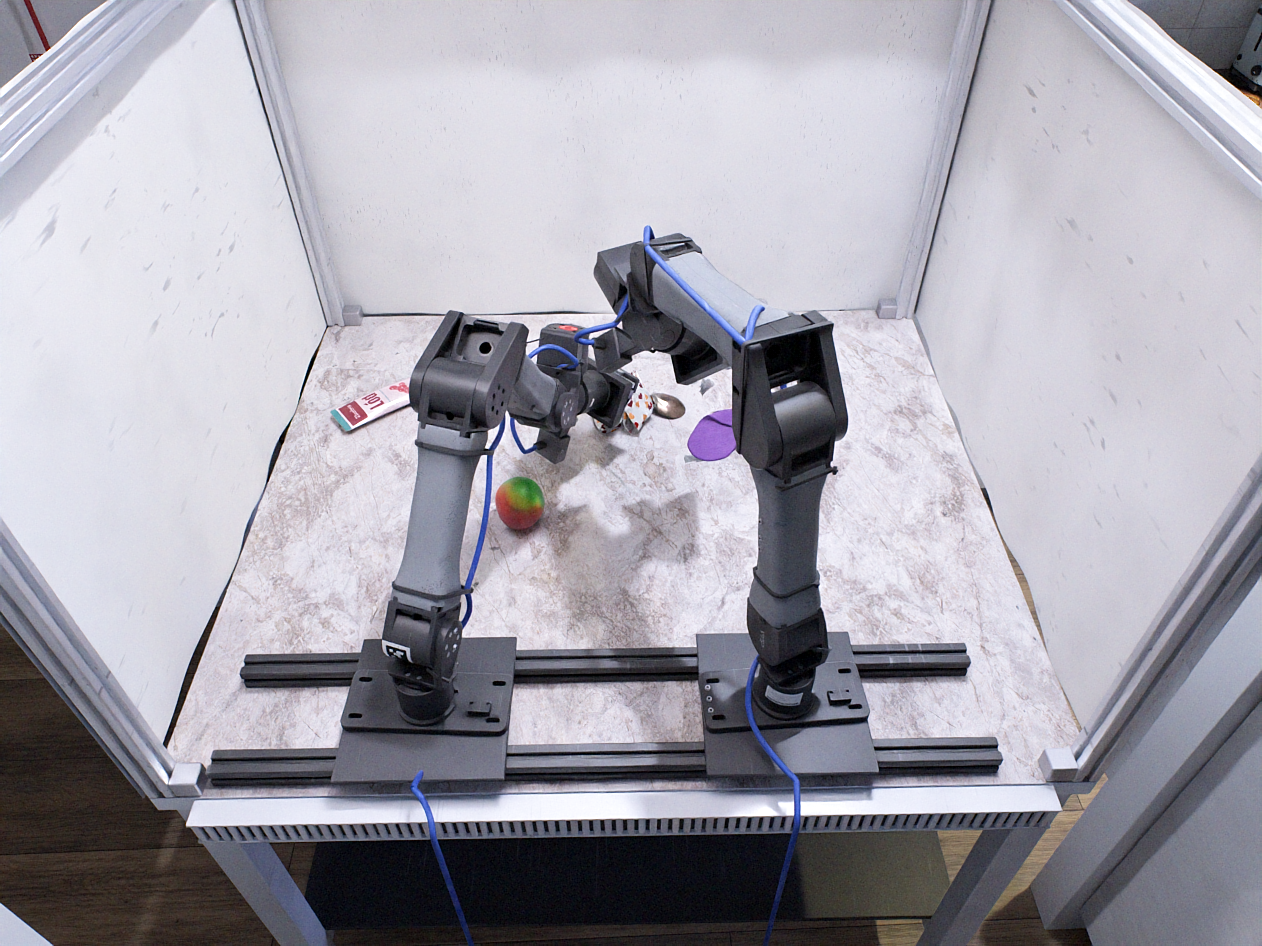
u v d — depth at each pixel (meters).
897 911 1.444
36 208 0.844
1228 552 0.752
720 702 1.045
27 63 2.051
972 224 1.380
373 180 1.502
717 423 1.453
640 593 1.217
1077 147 1.060
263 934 1.646
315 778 1.018
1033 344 1.188
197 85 1.175
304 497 1.347
